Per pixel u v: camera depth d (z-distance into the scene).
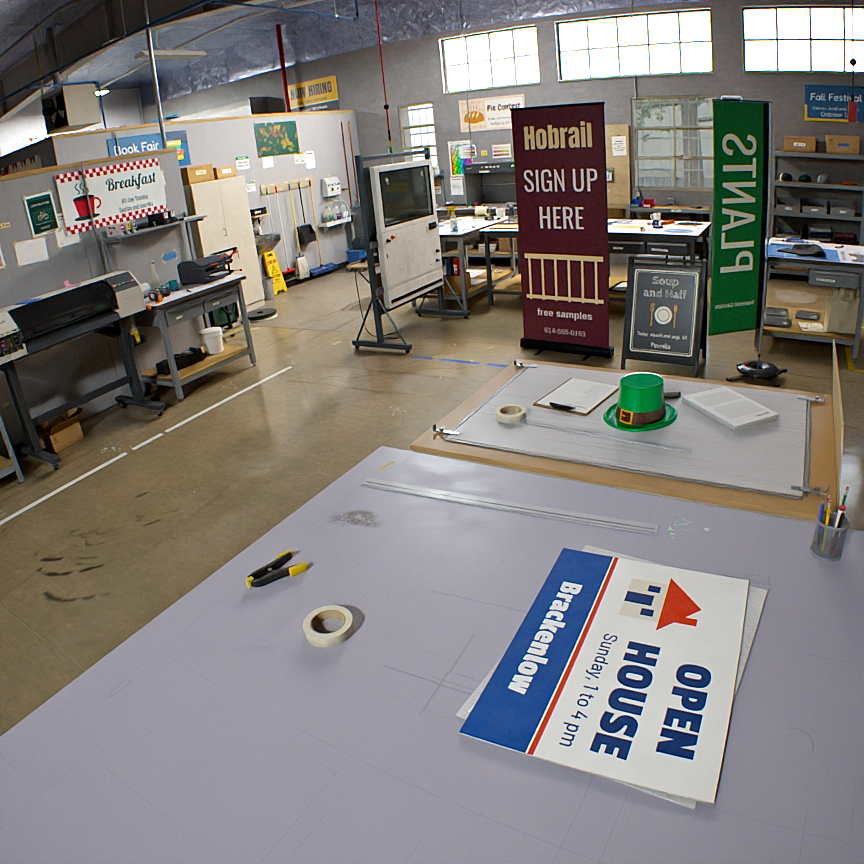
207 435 4.716
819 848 0.781
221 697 1.210
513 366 2.833
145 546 3.371
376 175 5.588
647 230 6.232
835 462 1.811
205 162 7.880
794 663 1.135
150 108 12.653
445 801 0.966
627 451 2.006
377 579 1.541
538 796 0.958
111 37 7.011
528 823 0.913
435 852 0.880
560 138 4.902
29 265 4.604
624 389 2.158
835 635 1.181
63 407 4.624
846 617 1.221
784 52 6.950
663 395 2.179
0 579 3.128
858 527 2.897
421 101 9.652
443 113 9.563
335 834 0.919
